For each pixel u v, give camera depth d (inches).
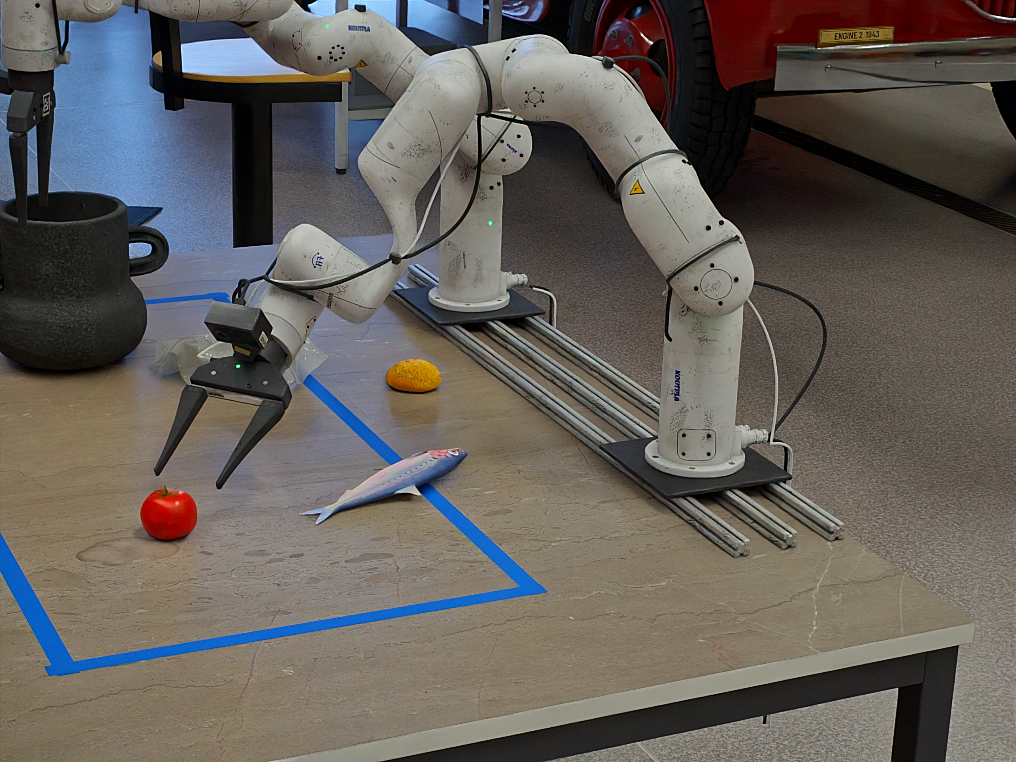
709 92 243.16
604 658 84.40
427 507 98.52
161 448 104.50
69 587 88.97
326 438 106.59
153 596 88.42
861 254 247.91
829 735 137.04
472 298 124.45
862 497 176.11
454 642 85.30
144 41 361.55
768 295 230.75
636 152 95.83
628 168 94.34
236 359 99.10
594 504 99.56
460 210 122.72
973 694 143.17
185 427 97.34
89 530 94.68
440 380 114.16
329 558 92.68
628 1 262.01
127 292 114.91
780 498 100.14
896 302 229.88
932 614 89.34
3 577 89.69
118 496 98.52
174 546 93.34
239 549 93.27
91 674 81.62
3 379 113.31
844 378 205.04
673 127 249.33
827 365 208.63
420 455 100.91
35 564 91.04
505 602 89.03
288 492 99.68
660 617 88.16
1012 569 163.16
